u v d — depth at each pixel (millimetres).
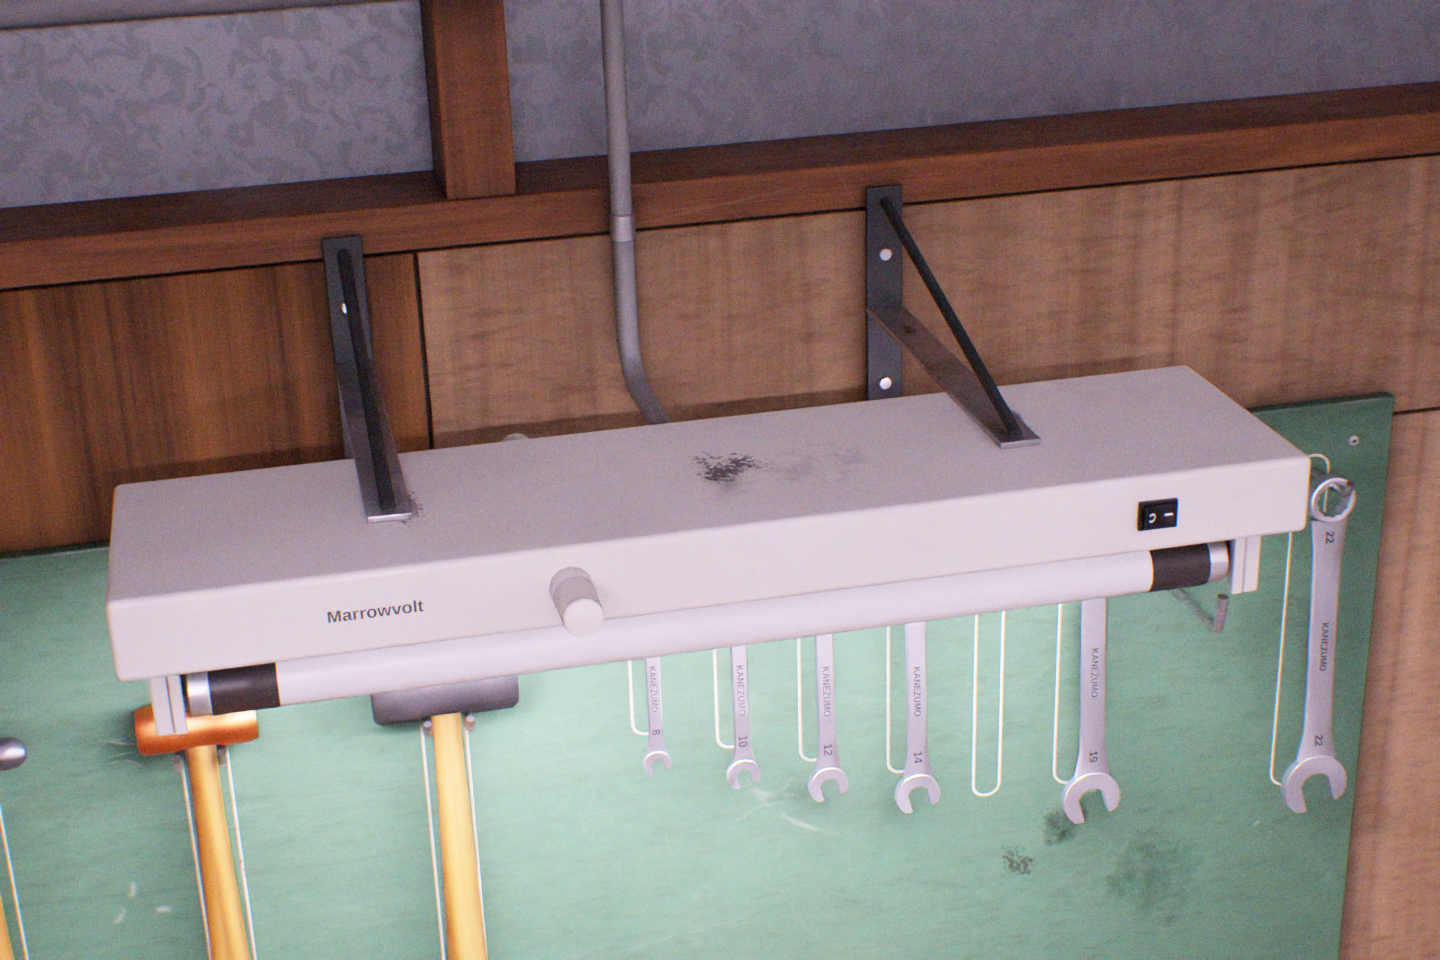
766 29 1425
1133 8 1474
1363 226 1479
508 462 1197
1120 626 1542
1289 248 1473
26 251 1291
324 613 1073
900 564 1132
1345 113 1461
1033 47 1469
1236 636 1567
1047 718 1559
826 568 1124
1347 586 1571
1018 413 1238
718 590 1115
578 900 1532
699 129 1441
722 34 1420
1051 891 1619
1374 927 1720
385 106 1390
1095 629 1498
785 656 1493
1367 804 1671
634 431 1234
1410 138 1460
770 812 1539
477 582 1084
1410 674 1632
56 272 1300
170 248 1309
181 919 1469
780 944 1584
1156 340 1478
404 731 1451
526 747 1476
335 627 1077
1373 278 1496
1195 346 1486
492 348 1378
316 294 1339
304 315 1343
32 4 1214
